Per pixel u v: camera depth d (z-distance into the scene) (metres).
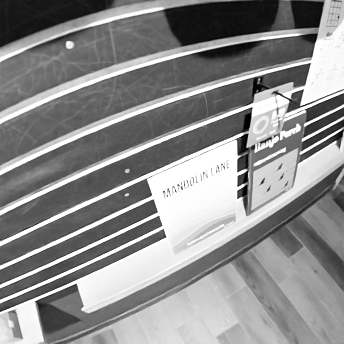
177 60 0.332
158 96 0.362
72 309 0.802
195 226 0.638
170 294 1.223
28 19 0.198
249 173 0.622
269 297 1.186
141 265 0.660
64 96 0.286
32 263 0.476
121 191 0.468
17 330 0.508
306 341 0.988
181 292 1.261
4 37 0.196
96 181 0.417
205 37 0.325
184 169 0.509
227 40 0.361
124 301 0.997
